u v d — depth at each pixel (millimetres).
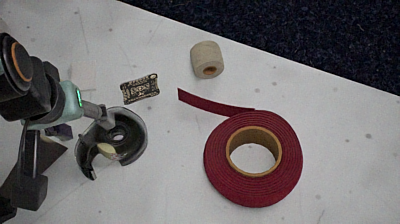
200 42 786
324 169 731
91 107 593
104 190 723
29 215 710
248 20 1858
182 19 1866
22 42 843
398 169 730
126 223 701
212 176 697
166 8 1891
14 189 500
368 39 1808
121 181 729
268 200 682
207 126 766
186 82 802
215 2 1899
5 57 428
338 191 716
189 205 711
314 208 706
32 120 516
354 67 1756
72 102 542
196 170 734
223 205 710
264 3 1892
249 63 816
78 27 855
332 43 1804
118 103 788
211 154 708
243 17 1865
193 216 704
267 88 794
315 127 762
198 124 768
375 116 768
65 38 846
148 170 736
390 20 1842
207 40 787
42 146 753
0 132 769
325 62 1768
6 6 878
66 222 704
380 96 784
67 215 708
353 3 1881
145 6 1897
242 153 745
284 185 687
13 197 504
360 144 748
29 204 505
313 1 1890
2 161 747
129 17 863
